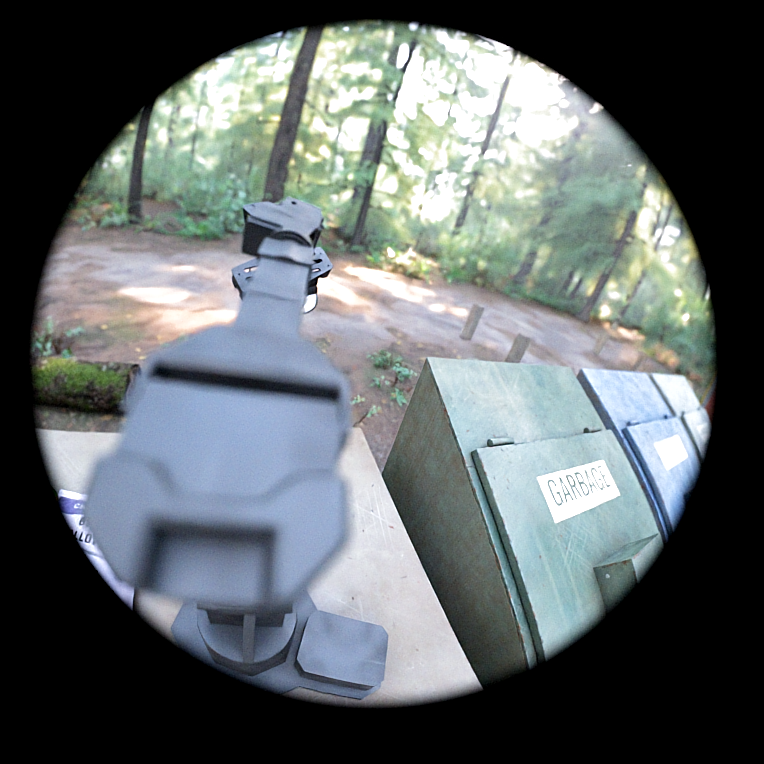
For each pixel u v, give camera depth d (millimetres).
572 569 523
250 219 260
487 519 553
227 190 8317
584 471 697
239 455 116
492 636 496
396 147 8659
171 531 97
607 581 503
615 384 1089
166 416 116
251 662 280
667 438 985
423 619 443
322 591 448
